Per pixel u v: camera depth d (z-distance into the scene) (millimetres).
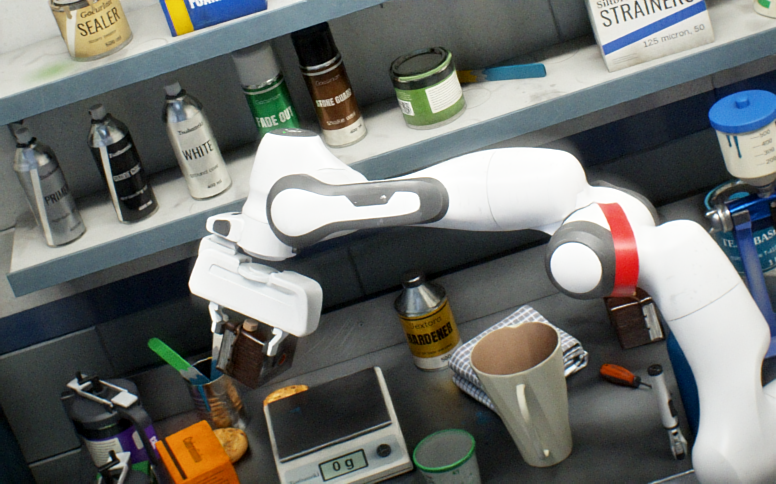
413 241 3413
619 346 3259
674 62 3088
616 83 3091
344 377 3304
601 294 2574
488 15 3267
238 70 3134
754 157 2980
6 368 3425
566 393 3015
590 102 3099
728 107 3003
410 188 2665
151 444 3260
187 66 3246
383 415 3173
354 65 3276
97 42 3042
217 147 3155
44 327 3403
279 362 2947
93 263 3116
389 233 3404
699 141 3397
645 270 2586
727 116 2982
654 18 3108
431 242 3418
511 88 3196
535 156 2651
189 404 3464
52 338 3416
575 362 3224
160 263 3379
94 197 3292
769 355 3108
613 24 3108
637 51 3129
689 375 2896
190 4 3022
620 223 2593
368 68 3281
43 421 3473
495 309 3455
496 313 3456
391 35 3263
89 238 3164
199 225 3110
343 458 3134
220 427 3353
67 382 3448
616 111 3359
